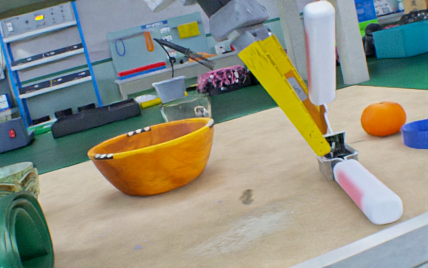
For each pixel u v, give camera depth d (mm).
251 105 986
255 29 461
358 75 938
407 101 679
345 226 335
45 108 5158
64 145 1084
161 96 1338
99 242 424
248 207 422
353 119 652
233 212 419
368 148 504
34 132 1476
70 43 5130
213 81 1306
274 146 613
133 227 442
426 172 393
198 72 4908
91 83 5247
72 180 706
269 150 600
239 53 418
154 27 5168
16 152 1181
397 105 525
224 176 536
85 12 5124
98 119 1272
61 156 939
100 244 418
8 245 282
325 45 392
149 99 1577
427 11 1413
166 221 438
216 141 730
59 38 5093
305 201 402
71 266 383
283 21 1176
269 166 531
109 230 449
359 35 927
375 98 757
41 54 4967
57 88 4780
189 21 5254
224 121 882
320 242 321
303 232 344
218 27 403
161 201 501
